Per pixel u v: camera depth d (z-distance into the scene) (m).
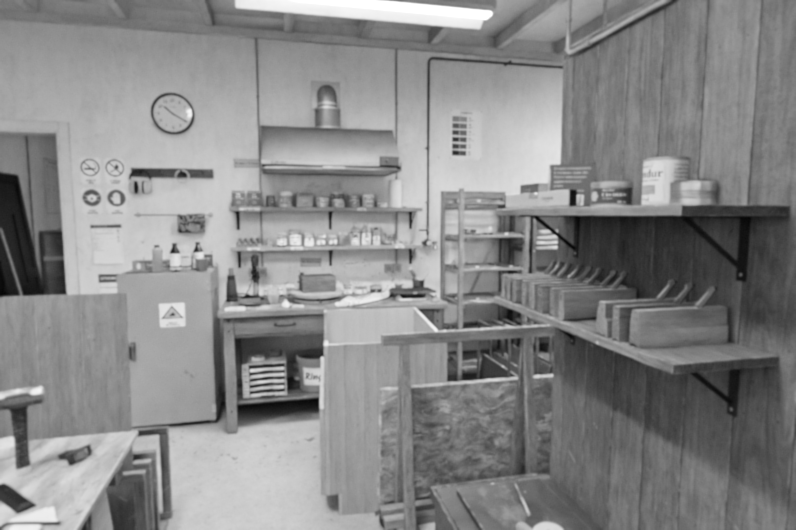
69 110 3.596
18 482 1.506
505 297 1.794
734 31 1.158
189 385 3.519
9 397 1.505
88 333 1.963
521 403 2.321
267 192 3.961
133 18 3.630
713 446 1.241
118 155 3.696
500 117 4.339
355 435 2.477
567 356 1.863
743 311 1.152
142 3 3.568
